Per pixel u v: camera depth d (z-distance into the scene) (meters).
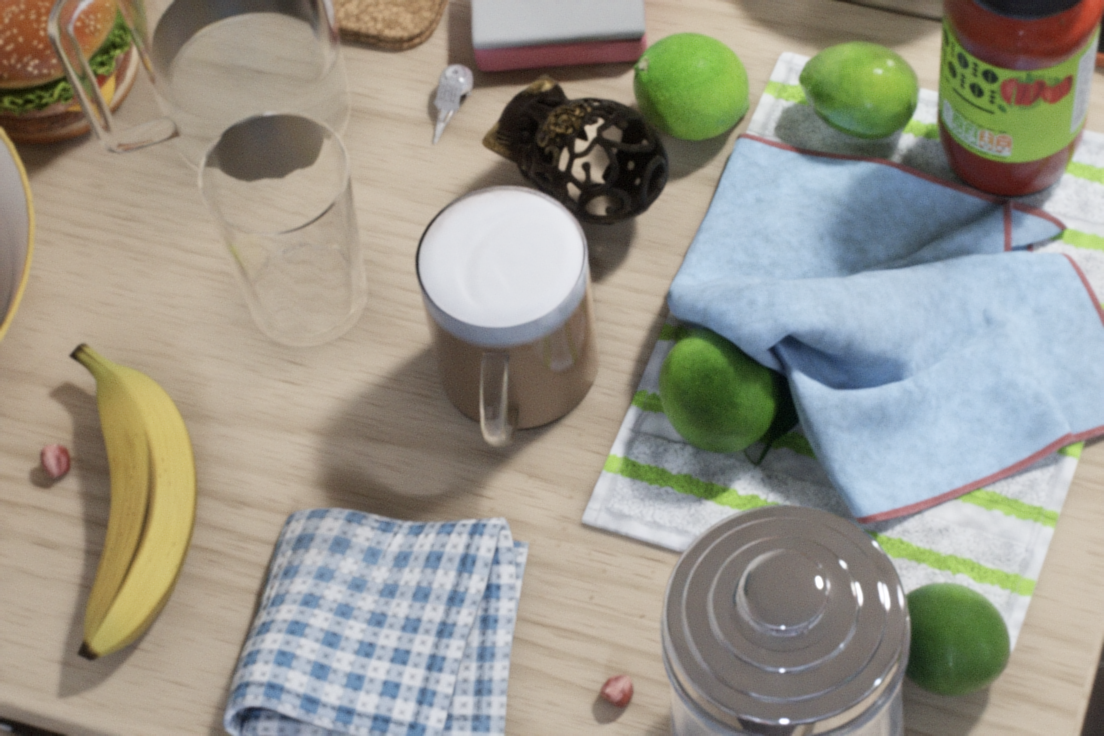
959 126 1.385
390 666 1.303
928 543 1.332
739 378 1.323
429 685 1.296
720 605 1.171
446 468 1.378
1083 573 1.322
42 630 1.350
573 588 1.339
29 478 1.393
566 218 1.329
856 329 1.327
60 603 1.356
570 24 1.474
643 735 1.298
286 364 1.415
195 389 1.412
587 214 1.400
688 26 1.503
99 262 1.455
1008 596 1.315
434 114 1.486
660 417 1.378
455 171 1.467
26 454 1.400
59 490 1.388
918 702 1.296
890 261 1.395
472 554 1.327
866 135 1.429
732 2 1.509
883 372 1.349
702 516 1.348
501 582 1.326
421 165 1.470
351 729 1.288
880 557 1.186
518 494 1.367
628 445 1.371
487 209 1.332
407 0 1.514
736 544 1.190
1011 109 1.352
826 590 1.158
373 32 1.505
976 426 1.353
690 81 1.419
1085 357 1.374
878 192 1.424
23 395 1.418
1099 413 1.358
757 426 1.334
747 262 1.403
